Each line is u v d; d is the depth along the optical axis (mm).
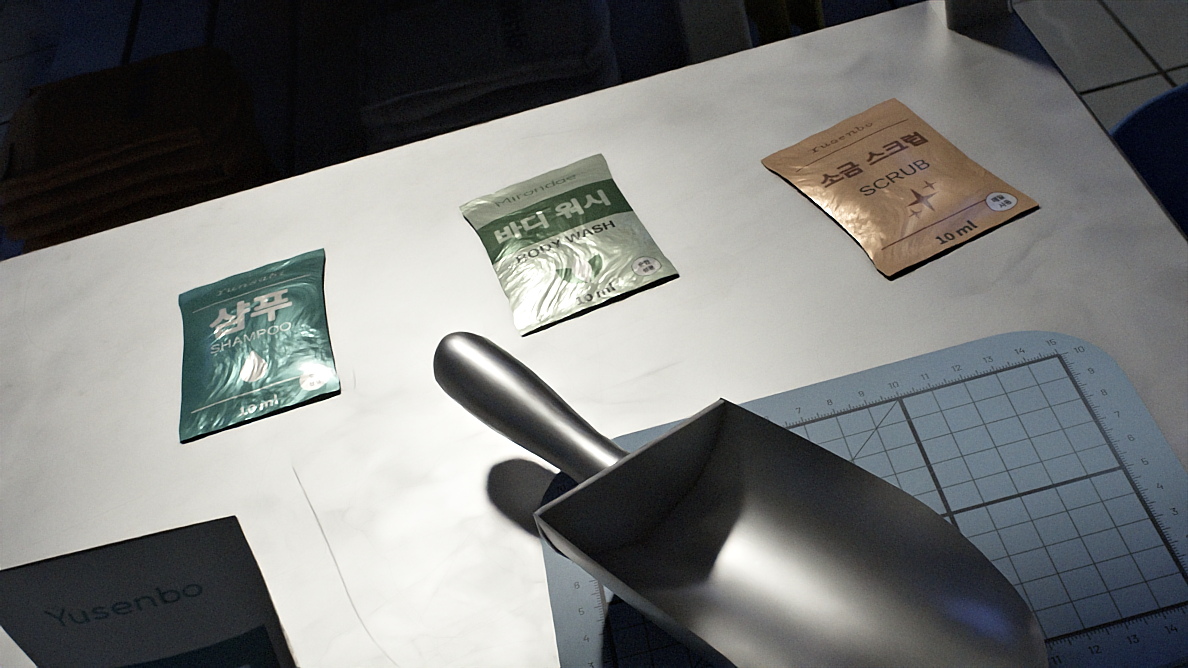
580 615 433
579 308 538
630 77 1314
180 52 1242
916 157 552
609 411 498
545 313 541
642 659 416
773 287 524
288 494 504
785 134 591
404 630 448
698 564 433
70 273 640
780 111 603
